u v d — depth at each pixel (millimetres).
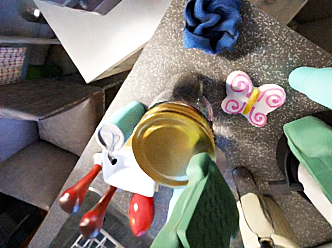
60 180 792
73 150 927
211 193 58
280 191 177
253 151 217
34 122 929
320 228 216
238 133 217
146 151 92
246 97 192
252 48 190
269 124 204
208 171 66
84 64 416
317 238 220
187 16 172
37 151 883
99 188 307
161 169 92
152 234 298
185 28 190
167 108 88
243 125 213
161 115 85
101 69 406
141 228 217
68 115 868
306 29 720
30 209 2026
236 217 59
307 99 188
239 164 226
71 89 896
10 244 2001
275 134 205
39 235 397
